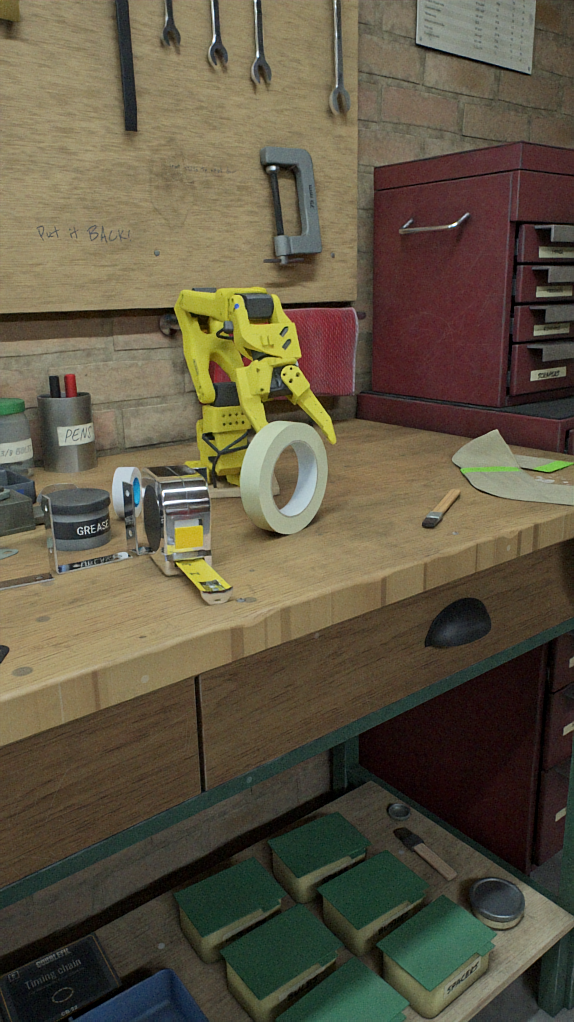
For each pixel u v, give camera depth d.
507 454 1.081
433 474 1.051
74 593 0.662
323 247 1.352
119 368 1.197
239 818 1.561
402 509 0.890
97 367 1.174
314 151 1.299
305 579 0.684
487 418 1.264
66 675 0.522
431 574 0.742
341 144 1.330
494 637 0.900
